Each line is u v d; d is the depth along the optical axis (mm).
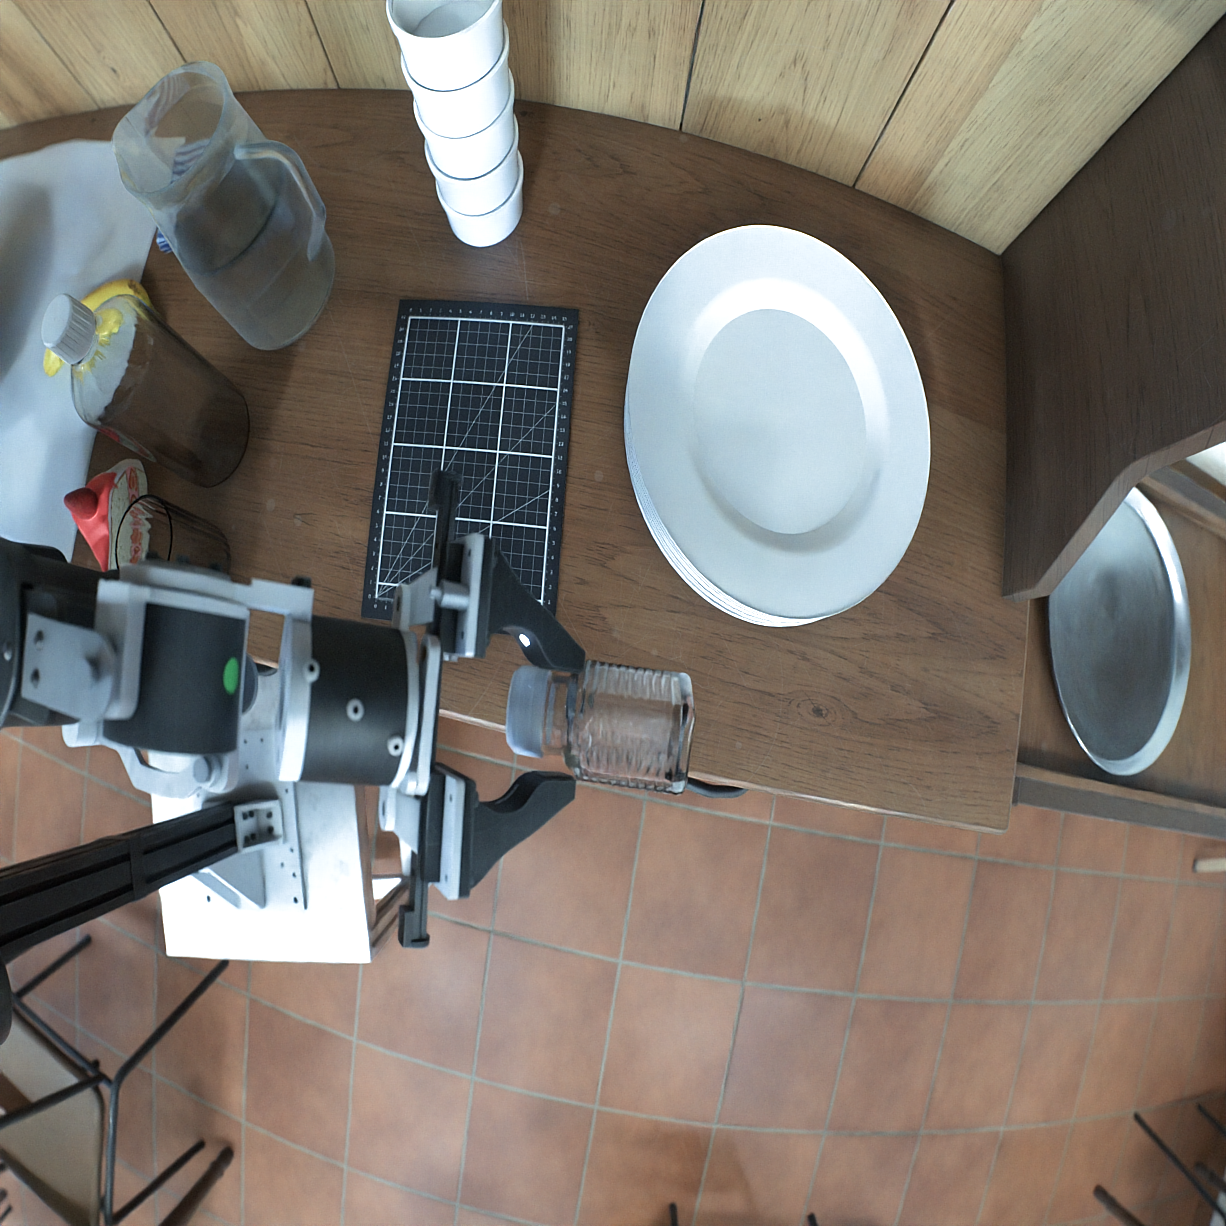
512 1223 1324
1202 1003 1355
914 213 529
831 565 441
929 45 364
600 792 1400
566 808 1397
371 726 224
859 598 437
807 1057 1358
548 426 508
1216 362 262
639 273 521
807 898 1385
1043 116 368
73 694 158
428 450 507
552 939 1377
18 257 525
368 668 226
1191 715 659
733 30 413
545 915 1380
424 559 501
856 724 497
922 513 509
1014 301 504
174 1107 1328
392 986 1365
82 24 420
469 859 253
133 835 627
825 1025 1364
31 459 508
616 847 1392
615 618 501
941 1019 1363
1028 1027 1359
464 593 254
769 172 530
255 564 502
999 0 305
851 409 463
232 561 502
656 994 1369
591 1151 1340
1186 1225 1293
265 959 910
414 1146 1336
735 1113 1348
